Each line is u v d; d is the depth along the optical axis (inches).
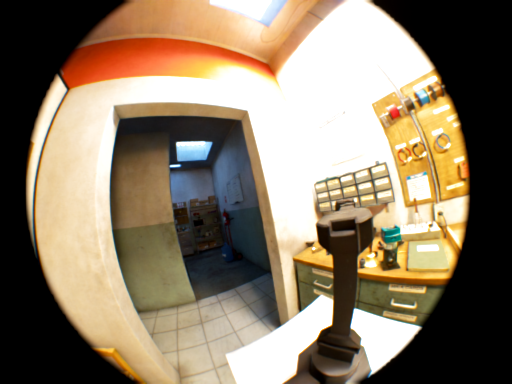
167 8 15.59
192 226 155.23
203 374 13.29
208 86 32.66
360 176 26.20
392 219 21.75
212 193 195.07
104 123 16.89
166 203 62.07
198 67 32.62
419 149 13.48
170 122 80.69
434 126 8.50
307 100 42.41
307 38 30.87
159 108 26.63
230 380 12.04
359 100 25.32
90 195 14.11
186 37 32.43
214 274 89.76
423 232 10.93
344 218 6.40
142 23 16.87
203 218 166.98
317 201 43.93
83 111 13.35
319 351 5.08
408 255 10.50
